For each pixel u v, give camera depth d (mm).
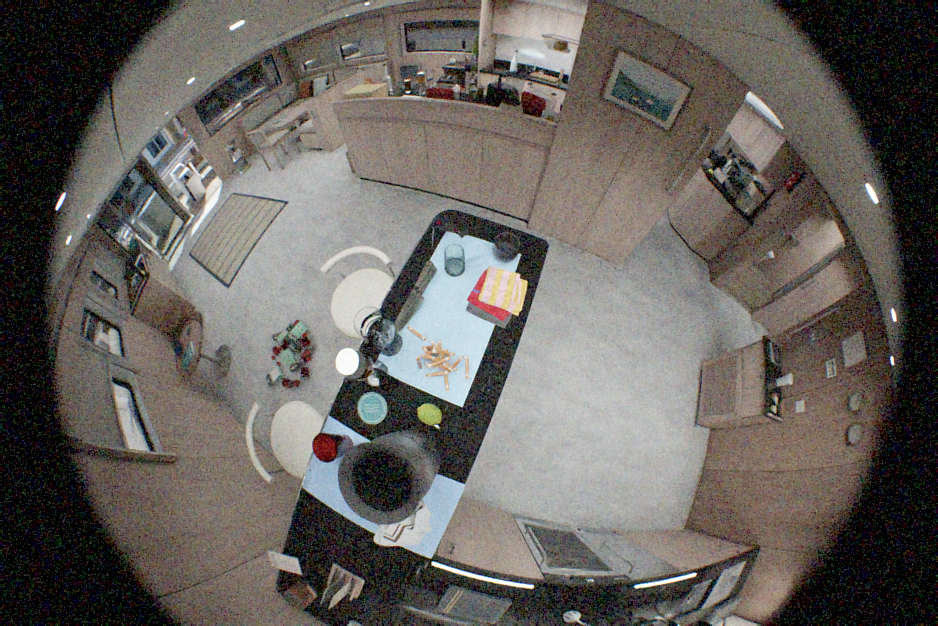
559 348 1773
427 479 408
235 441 1096
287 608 253
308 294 1865
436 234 890
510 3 1337
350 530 493
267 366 1598
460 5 1520
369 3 878
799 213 729
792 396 679
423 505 535
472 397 678
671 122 834
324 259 2005
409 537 494
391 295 789
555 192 1717
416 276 819
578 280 2007
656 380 1684
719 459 1197
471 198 2185
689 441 1461
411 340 733
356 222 2177
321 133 2424
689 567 462
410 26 2989
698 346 1808
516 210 2114
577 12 1205
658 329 1862
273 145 2243
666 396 1629
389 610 370
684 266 2172
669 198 1266
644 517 1232
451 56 2376
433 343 699
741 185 1375
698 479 1305
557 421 1569
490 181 1925
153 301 1085
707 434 1469
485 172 1856
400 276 817
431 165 1968
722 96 497
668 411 1578
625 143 1122
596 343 1797
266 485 942
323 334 1738
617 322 1872
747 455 915
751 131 969
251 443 656
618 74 764
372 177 2334
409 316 738
